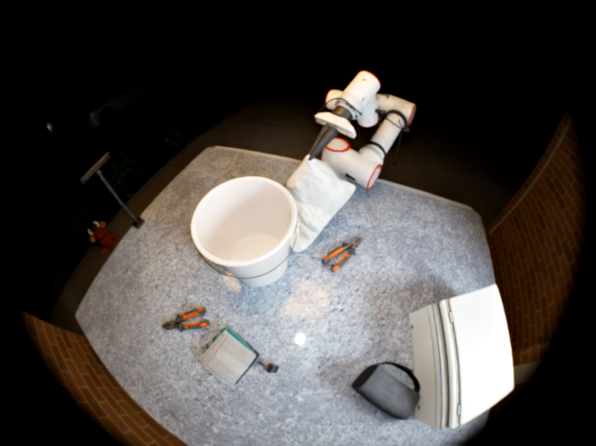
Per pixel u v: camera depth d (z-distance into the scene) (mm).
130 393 265
